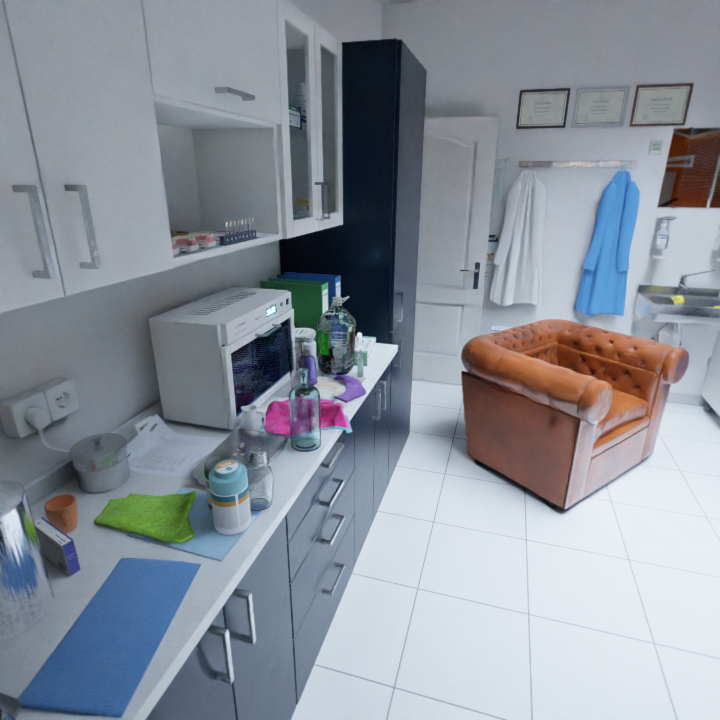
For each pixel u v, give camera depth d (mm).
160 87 995
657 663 1759
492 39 3374
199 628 852
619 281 3571
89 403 1326
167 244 1066
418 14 3450
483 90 3492
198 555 1008
